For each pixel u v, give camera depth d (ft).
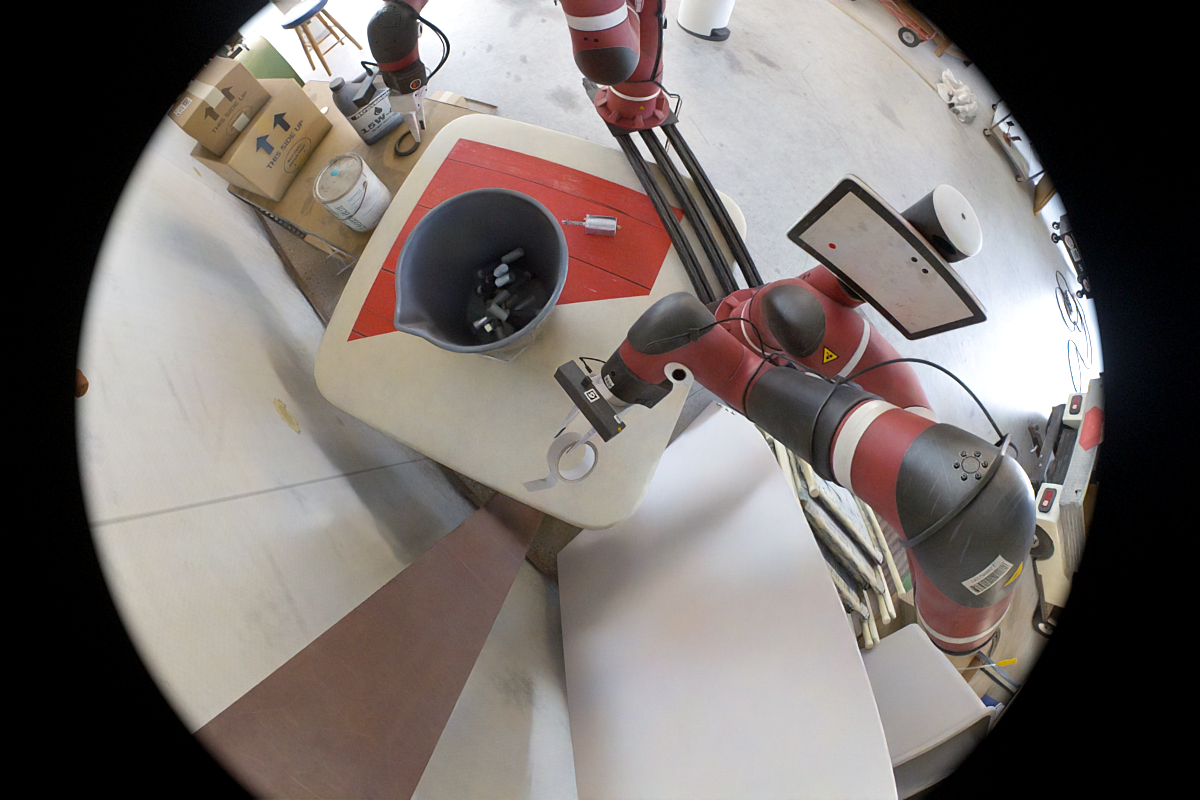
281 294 4.549
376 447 4.167
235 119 2.070
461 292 2.795
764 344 2.346
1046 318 5.708
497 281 2.651
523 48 5.830
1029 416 5.603
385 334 2.917
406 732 0.816
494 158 2.975
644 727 1.875
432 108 3.254
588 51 1.634
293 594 1.717
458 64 5.815
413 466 4.676
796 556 2.170
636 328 1.733
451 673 1.205
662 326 1.618
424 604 1.435
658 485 4.758
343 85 2.365
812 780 0.936
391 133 3.242
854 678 1.225
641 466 2.873
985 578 0.473
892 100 5.874
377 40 1.315
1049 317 5.712
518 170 2.970
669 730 1.737
